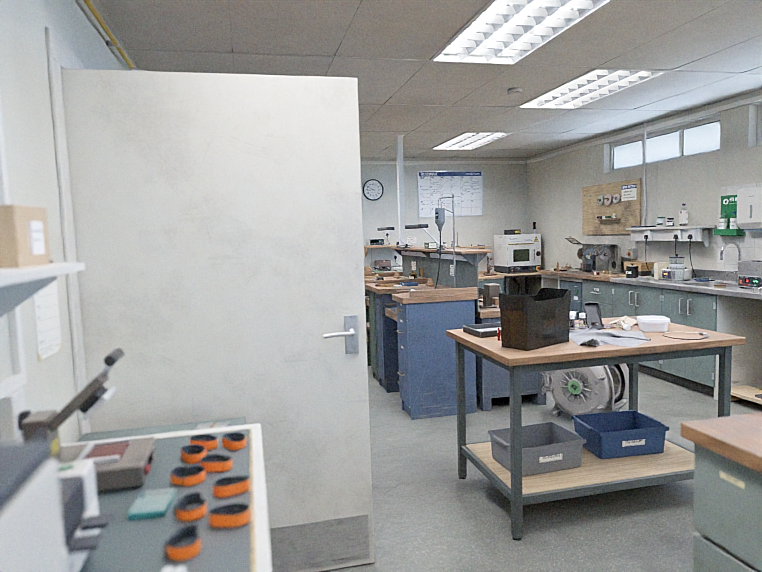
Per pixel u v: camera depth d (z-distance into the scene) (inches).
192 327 85.73
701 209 209.24
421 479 128.23
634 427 128.99
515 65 147.42
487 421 165.85
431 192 323.38
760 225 180.20
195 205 84.36
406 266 245.36
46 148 72.69
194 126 83.41
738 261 174.98
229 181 85.20
